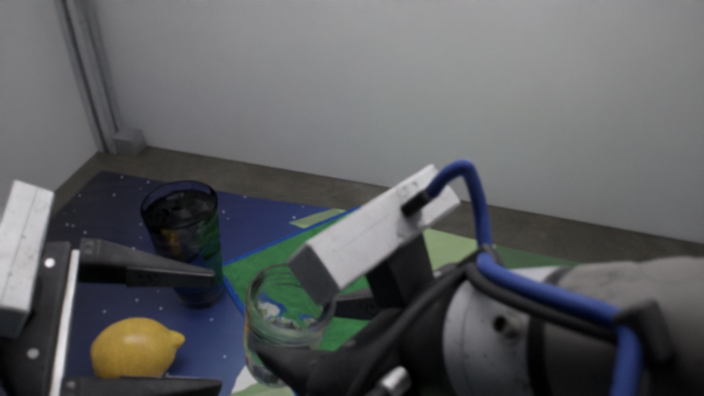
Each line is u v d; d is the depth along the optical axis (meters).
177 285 0.401
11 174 0.816
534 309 0.191
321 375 0.264
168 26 0.847
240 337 0.690
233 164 0.967
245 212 0.870
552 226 0.844
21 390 0.290
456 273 0.255
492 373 0.220
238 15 0.804
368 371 0.230
